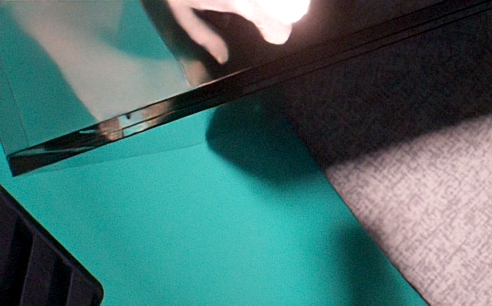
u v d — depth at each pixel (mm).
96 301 89
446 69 197
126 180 200
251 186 199
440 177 198
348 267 197
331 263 198
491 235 198
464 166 198
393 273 196
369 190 199
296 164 198
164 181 200
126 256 201
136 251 201
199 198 199
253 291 199
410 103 198
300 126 200
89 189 200
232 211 199
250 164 199
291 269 199
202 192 199
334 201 198
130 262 201
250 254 199
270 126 198
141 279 201
